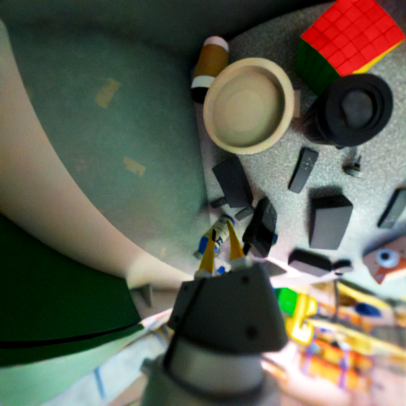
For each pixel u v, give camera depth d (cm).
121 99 5.8
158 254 24.7
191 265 48.8
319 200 9.0
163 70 6.4
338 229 6.2
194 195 28.9
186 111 14.7
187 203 27.7
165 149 16.0
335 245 6.9
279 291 148.2
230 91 6.2
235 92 6.0
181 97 12.0
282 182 13.9
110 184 10.4
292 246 18.4
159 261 25.9
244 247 11.5
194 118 17.1
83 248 7.9
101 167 8.4
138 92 6.7
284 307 107.0
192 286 7.0
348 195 5.0
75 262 6.2
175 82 9.2
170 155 17.4
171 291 40.3
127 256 16.1
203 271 8.8
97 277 8.7
